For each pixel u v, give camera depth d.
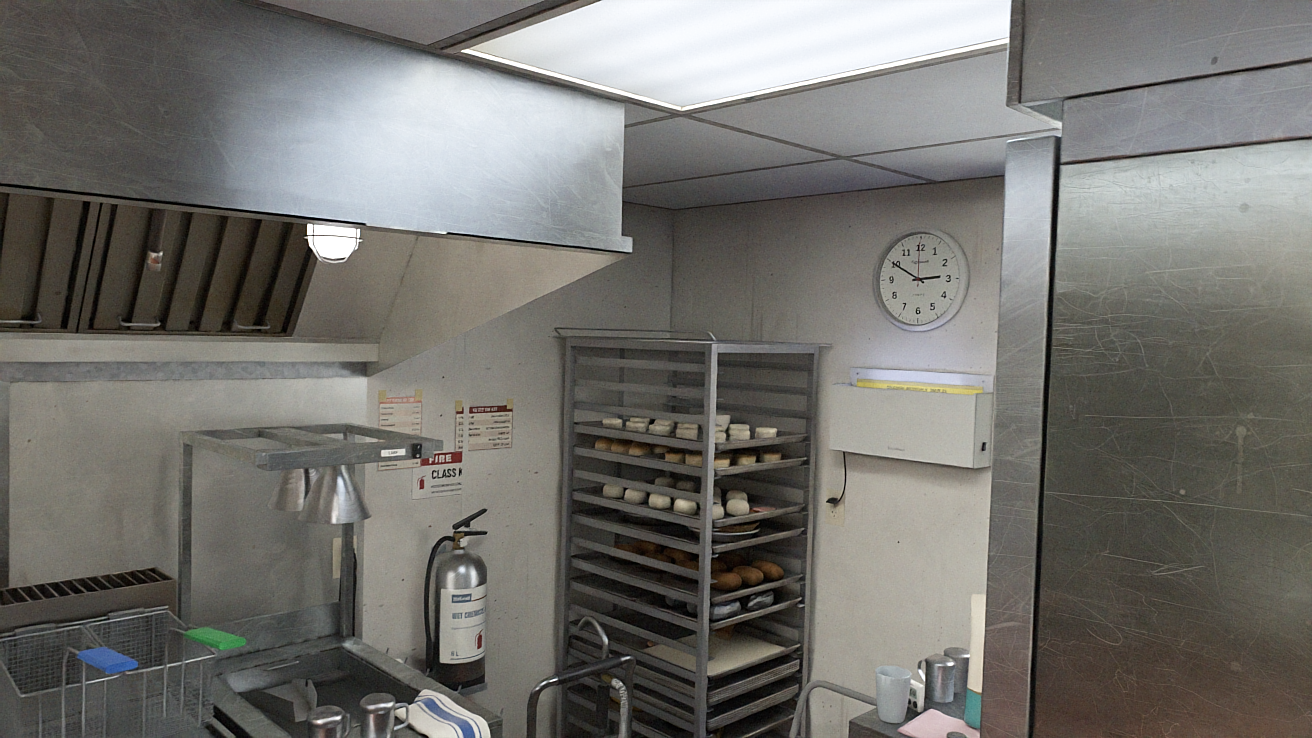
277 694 2.309
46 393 2.152
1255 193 0.753
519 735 3.159
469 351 2.942
